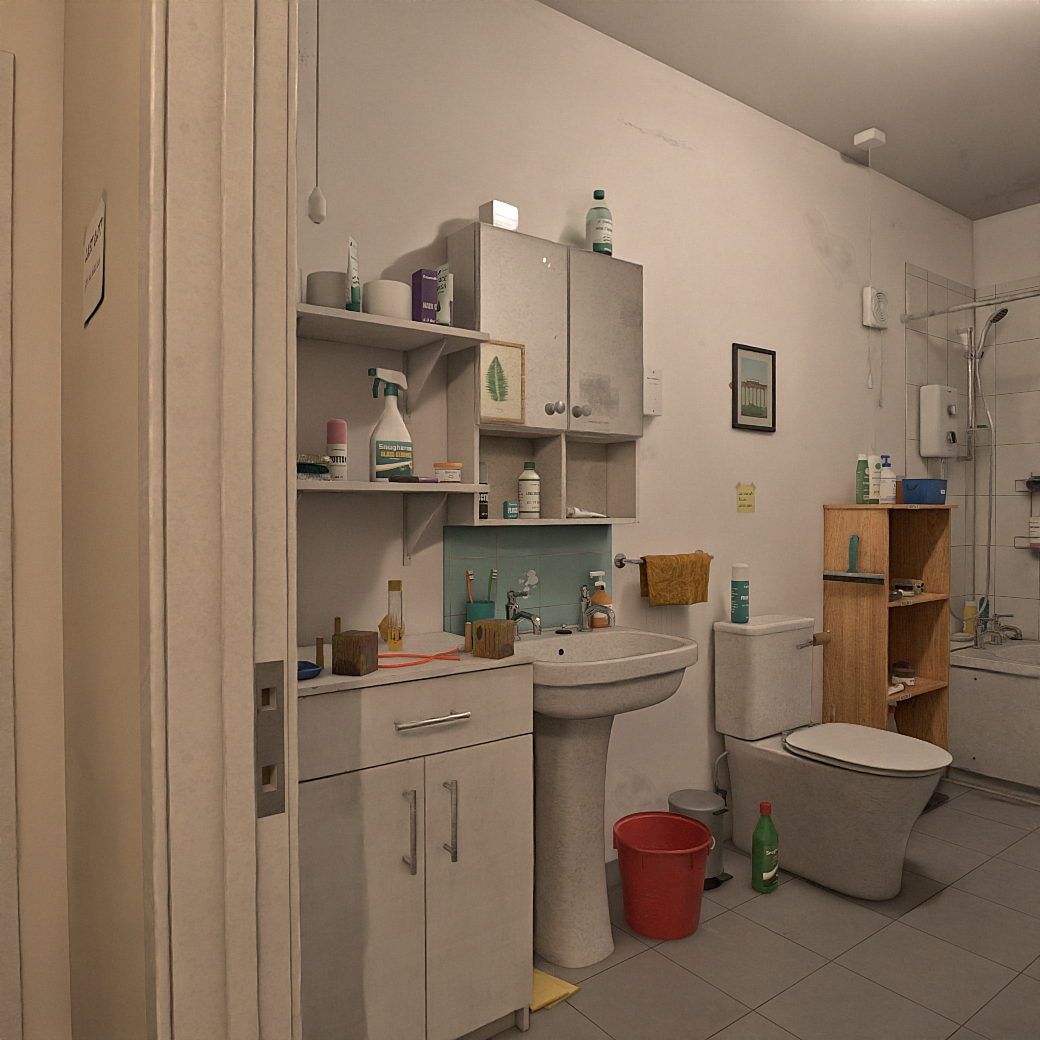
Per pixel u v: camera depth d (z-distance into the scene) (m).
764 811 2.368
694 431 2.616
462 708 1.597
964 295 3.800
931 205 3.609
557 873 2.005
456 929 1.592
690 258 2.598
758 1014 1.777
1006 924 2.151
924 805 2.263
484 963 1.635
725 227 2.706
